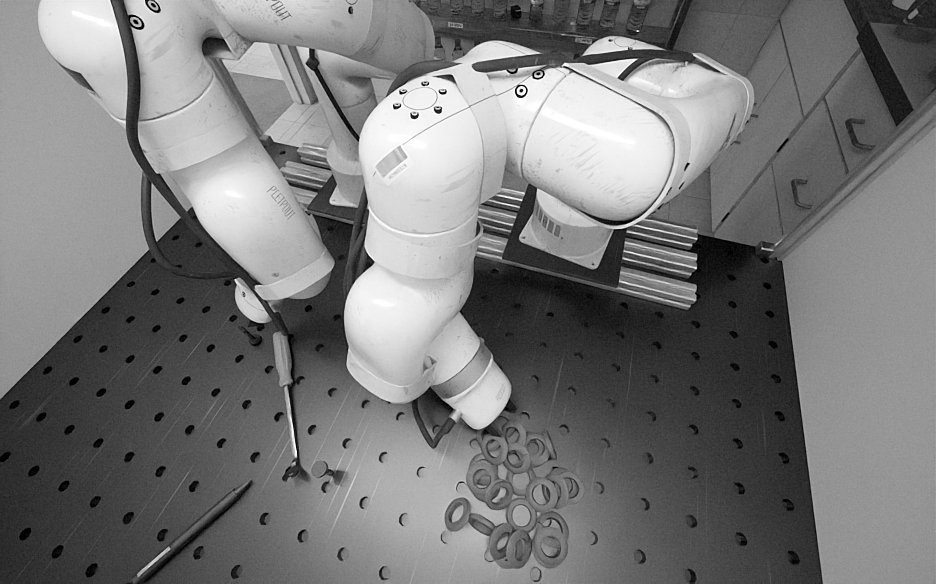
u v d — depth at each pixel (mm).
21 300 516
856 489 382
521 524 427
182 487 457
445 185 218
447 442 476
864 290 438
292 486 454
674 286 559
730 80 312
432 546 418
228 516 439
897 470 348
